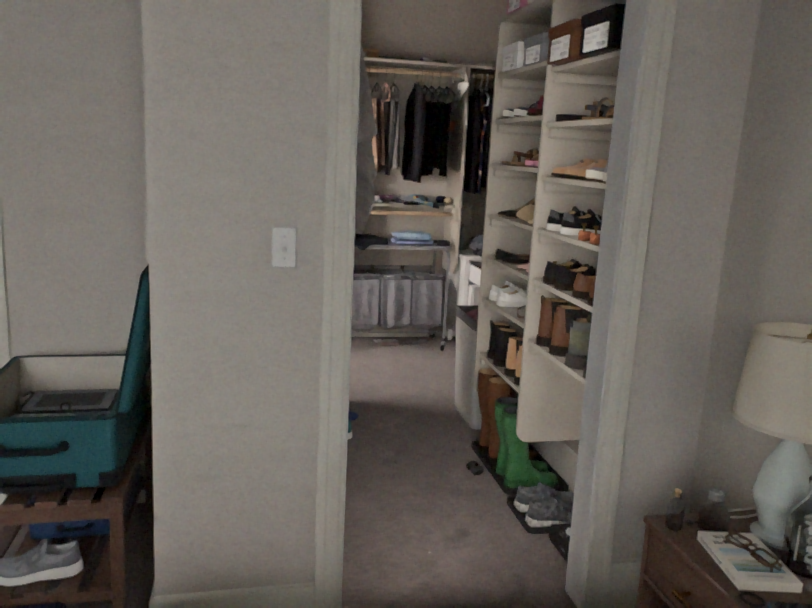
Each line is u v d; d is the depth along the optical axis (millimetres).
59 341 2839
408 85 5484
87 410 2504
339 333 2062
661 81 2097
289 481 2139
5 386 2542
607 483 2348
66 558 2251
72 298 2815
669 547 1781
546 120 2860
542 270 2990
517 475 3286
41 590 2193
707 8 2097
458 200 5377
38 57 2623
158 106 1854
